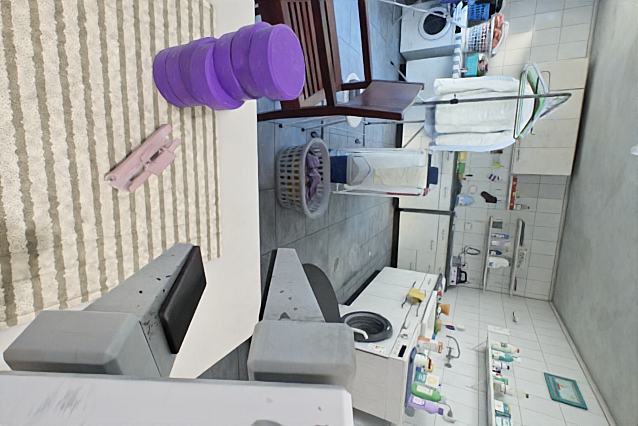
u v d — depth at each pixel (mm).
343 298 3368
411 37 4354
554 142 3984
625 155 2705
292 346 62
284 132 2078
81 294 391
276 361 60
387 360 2232
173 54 425
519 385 2842
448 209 4518
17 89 320
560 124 3927
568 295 3834
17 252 332
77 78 366
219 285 617
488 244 4579
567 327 3754
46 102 342
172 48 440
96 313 66
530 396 2711
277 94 380
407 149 2318
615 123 2974
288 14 1200
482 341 3528
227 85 400
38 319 64
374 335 2413
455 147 2553
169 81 434
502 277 4786
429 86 4373
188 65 409
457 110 2358
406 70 4480
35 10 326
